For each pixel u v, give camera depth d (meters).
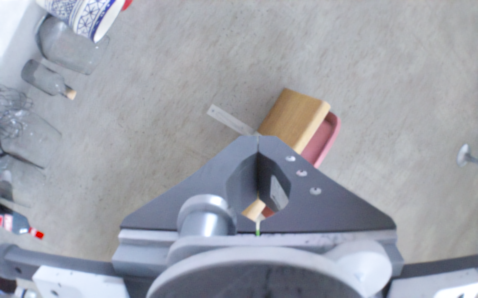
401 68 0.676
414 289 0.069
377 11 0.617
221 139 0.635
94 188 0.608
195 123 0.613
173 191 0.109
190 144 0.624
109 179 0.609
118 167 0.606
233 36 0.574
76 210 0.614
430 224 0.884
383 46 0.647
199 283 0.052
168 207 0.099
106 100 0.560
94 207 0.621
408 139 0.747
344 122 0.686
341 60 0.636
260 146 0.144
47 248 0.625
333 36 0.615
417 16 0.641
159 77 0.569
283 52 0.604
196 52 0.569
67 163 0.579
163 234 0.087
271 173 0.134
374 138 0.719
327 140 0.518
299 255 0.056
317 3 0.585
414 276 0.074
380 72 0.666
